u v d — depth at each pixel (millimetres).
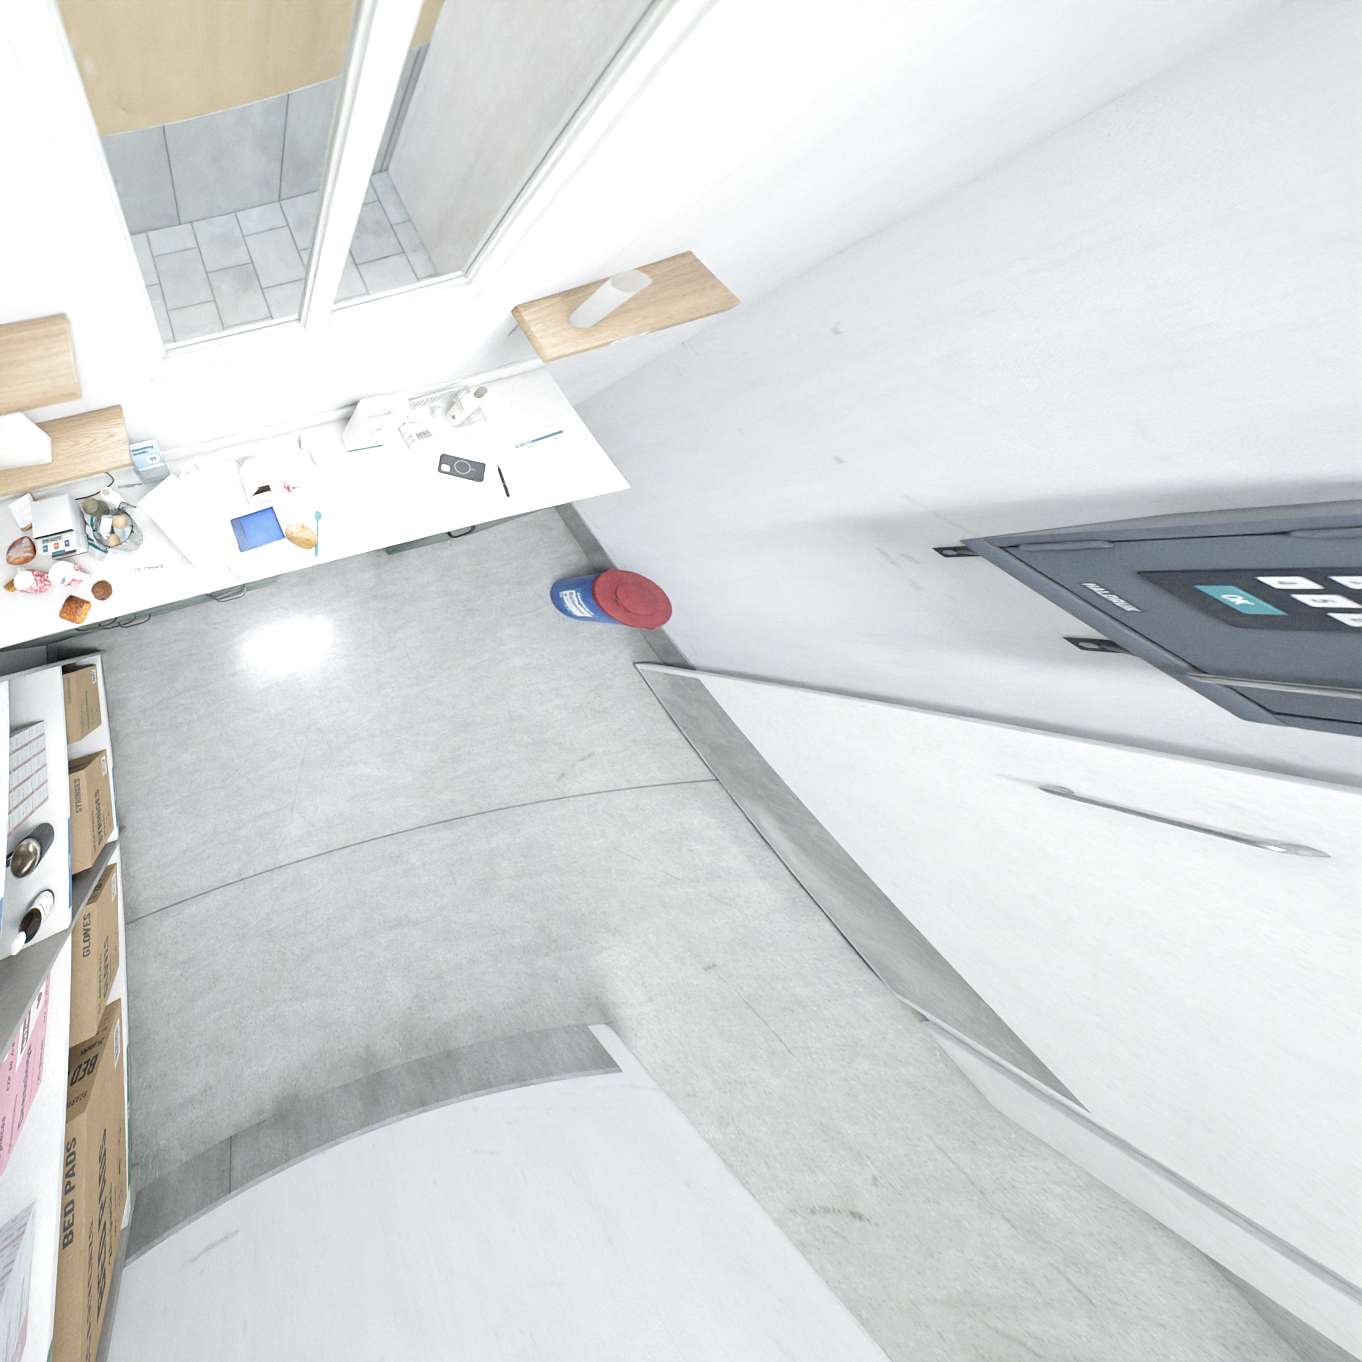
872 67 774
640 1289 1214
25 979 1157
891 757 1378
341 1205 1360
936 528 1274
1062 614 1209
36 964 1188
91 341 764
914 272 1216
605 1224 1277
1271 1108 1235
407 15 522
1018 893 1326
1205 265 1041
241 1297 1306
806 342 1346
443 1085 1493
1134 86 1053
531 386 1375
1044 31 845
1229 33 1011
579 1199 1306
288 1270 1310
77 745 1787
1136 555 988
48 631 1164
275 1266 1321
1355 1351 1339
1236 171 1021
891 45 753
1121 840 1193
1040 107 1010
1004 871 1325
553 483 1241
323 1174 1409
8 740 1145
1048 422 1148
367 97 572
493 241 886
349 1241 1314
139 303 766
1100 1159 1469
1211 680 967
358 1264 1287
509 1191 1325
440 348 1116
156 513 1106
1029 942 1351
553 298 1020
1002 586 1242
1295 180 1000
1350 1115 1181
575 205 792
